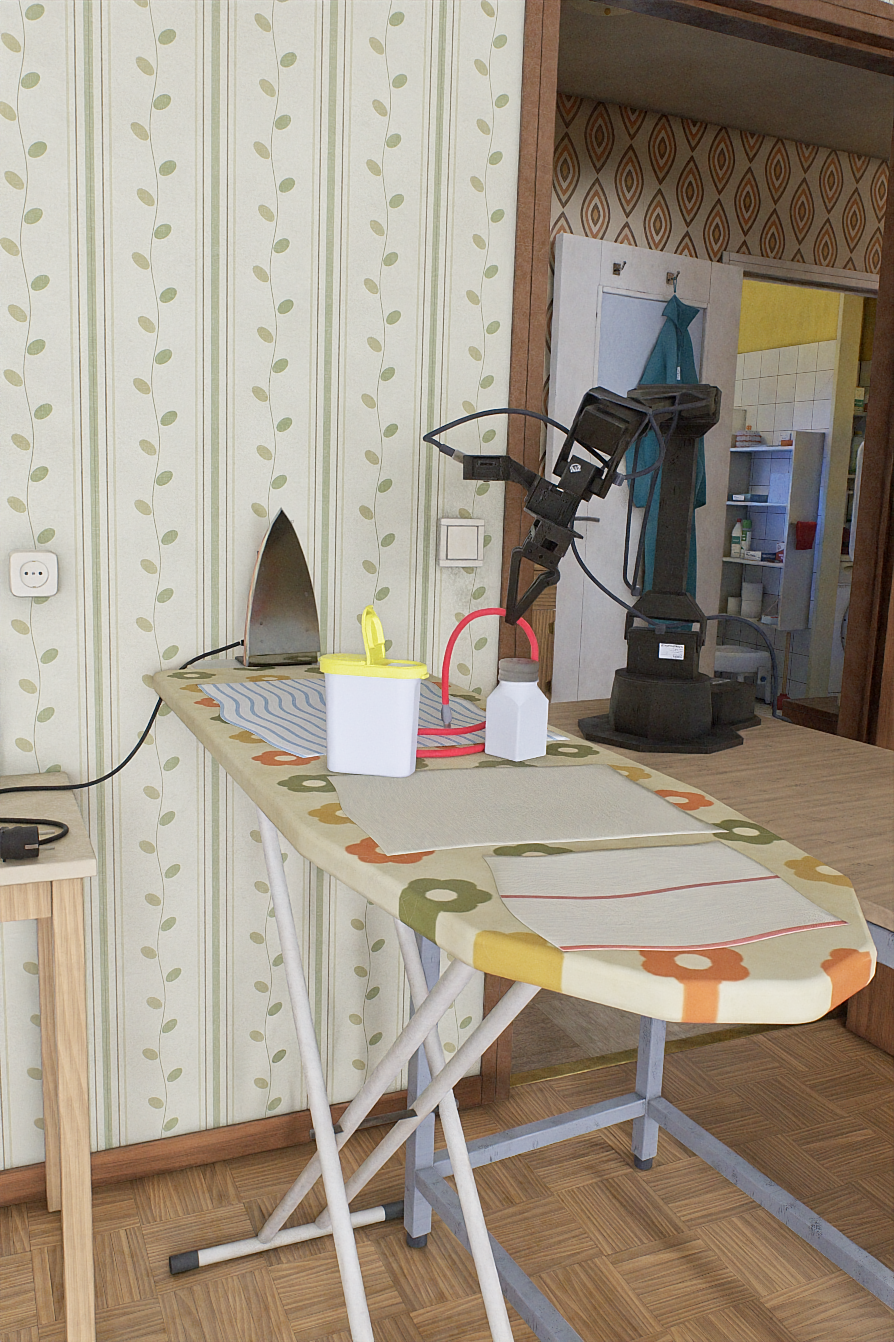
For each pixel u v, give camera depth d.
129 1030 1.761
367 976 1.919
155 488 1.638
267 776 0.986
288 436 1.705
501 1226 1.713
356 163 1.677
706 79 3.585
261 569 1.541
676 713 1.383
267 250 1.646
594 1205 1.771
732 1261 1.650
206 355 1.635
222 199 1.607
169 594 1.672
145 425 1.617
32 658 1.607
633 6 1.937
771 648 1.492
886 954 0.859
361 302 1.717
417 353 1.768
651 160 3.944
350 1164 1.857
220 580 1.700
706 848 0.824
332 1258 1.628
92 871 1.275
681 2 1.889
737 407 6.423
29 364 1.540
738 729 1.494
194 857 1.757
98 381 1.580
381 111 1.680
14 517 1.565
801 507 5.794
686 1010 0.599
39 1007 1.696
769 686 6.145
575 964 0.625
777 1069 2.215
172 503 1.651
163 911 1.751
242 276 1.637
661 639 1.415
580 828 0.864
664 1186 1.826
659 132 3.938
